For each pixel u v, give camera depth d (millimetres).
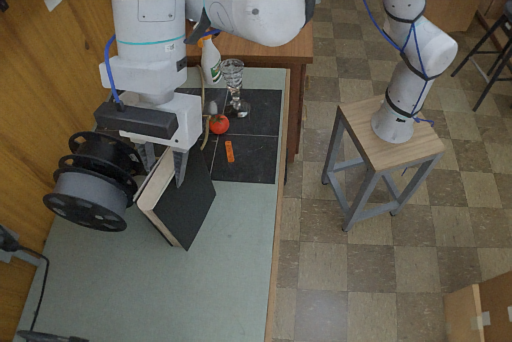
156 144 899
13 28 600
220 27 386
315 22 2427
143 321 647
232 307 656
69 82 828
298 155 1757
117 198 656
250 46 1127
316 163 1722
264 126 906
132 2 346
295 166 1721
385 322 1265
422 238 1451
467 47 2208
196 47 1148
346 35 2316
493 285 973
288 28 355
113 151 687
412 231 1475
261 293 668
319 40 2294
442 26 2212
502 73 2038
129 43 381
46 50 715
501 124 1785
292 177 1686
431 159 1068
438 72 790
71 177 615
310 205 1594
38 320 649
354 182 1644
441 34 723
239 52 1112
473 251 1386
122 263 721
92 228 741
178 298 672
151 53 389
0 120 597
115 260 725
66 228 777
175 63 418
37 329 638
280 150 864
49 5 694
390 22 774
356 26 2378
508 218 1454
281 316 1321
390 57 2158
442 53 722
